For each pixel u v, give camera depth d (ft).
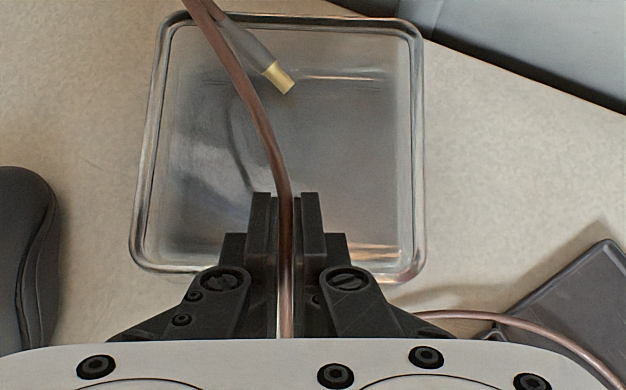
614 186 0.902
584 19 0.879
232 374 0.253
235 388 0.243
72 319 0.828
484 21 0.980
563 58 0.982
